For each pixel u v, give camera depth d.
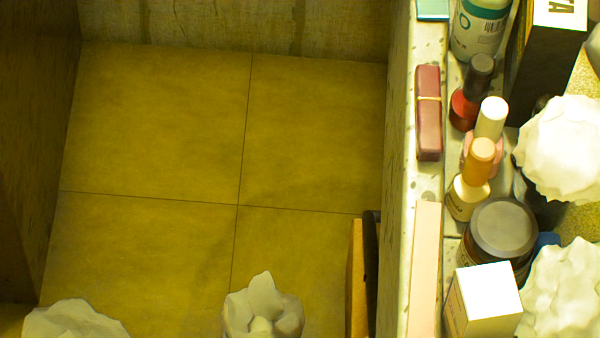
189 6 1.922
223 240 1.871
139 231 1.871
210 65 1.996
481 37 1.016
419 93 0.990
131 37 1.994
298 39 1.972
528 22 0.938
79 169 1.910
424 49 1.027
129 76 1.981
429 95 0.989
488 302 0.876
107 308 1.819
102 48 2.001
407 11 1.062
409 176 0.979
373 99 1.982
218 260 1.857
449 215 0.991
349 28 1.942
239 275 1.849
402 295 0.938
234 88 1.980
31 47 1.627
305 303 1.835
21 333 1.798
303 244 1.874
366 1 1.887
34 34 1.639
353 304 1.701
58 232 1.865
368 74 2.001
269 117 1.961
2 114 1.497
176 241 1.867
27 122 1.639
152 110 1.958
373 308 1.466
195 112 1.959
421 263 0.946
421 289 0.937
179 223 1.880
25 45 1.591
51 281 1.833
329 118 1.965
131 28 1.975
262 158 1.931
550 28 0.920
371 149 1.945
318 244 1.875
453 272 0.889
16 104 1.567
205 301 1.830
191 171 1.916
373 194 1.913
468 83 0.979
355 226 1.749
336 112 1.970
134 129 1.942
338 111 1.971
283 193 1.907
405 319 0.929
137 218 1.880
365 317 1.694
